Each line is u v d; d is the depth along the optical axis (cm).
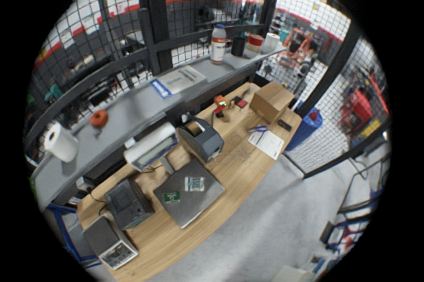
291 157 192.8
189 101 88.9
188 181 79.1
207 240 128.4
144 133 76.8
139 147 42.7
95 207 66.4
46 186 23.3
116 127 39.7
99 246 45.1
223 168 90.6
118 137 37.7
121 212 55.9
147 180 82.6
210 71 58.7
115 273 41.1
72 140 31.6
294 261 102.9
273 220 141.2
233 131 107.8
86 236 46.1
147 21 35.5
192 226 68.8
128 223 53.2
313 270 71.8
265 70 150.6
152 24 43.9
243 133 107.2
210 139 80.6
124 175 82.7
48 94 129.5
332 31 318.9
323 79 87.5
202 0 295.5
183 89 50.2
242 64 64.6
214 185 78.6
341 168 179.4
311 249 108.6
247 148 99.9
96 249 43.1
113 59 262.3
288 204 152.2
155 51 47.2
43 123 25.7
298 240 121.2
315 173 147.2
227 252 119.9
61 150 26.4
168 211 68.3
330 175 173.2
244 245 124.6
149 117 42.5
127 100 46.7
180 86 50.8
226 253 119.2
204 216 72.6
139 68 282.9
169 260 55.2
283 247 118.5
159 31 48.4
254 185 84.4
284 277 79.0
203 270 105.4
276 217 143.3
